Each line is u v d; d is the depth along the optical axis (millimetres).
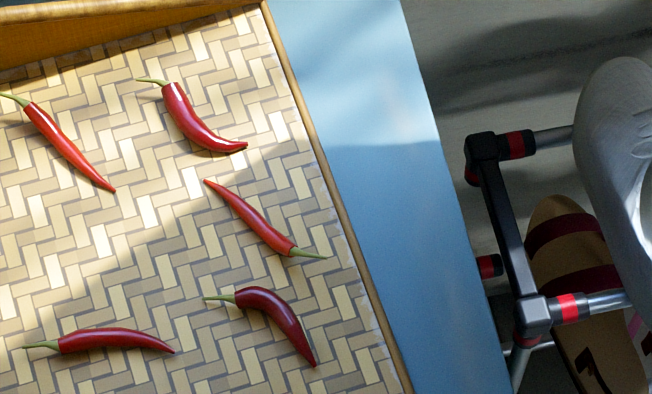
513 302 1766
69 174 874
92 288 841
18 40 886
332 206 866
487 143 1230
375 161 885
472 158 1227
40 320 832
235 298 826
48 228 858
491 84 1331
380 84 909
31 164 877
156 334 829
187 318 833
